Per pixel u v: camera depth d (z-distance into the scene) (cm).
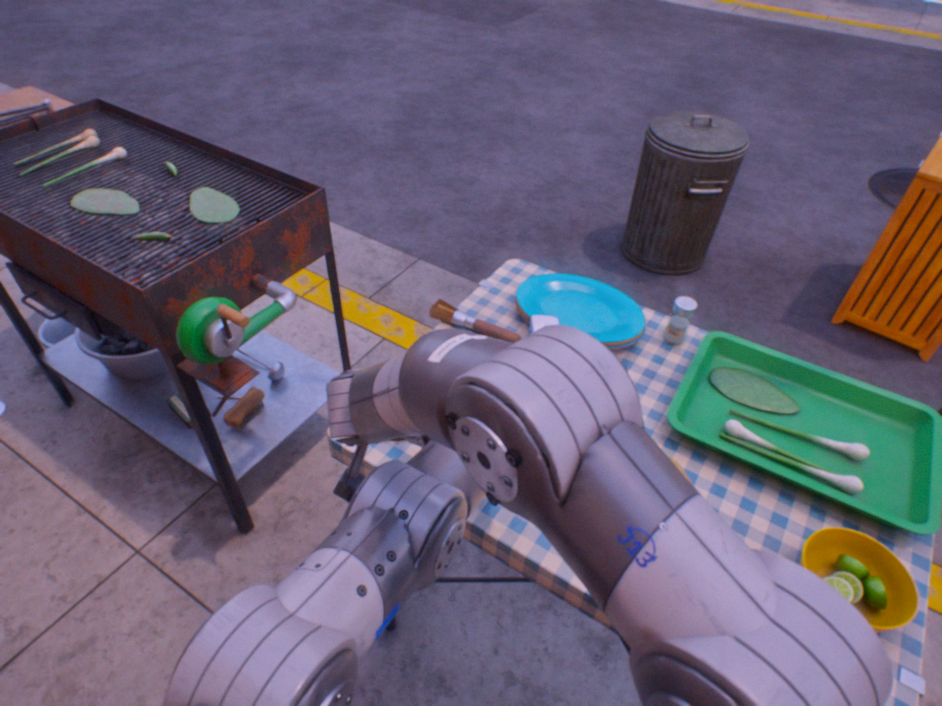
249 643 36.6
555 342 33.1
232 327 113.5
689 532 29.1
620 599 29.5
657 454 31.4
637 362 113.6
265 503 178.1
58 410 201.0
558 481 30.0
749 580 28.5
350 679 38.7
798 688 25.7
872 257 225.6
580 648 151.3
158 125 164.3
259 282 132.5
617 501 29.4
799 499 92.9
